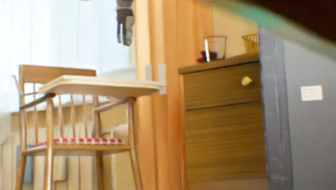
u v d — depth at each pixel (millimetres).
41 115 3286
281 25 358
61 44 3447
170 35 2632
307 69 1453
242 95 2085
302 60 1458
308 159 1420
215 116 2137
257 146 2031
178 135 2576
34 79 2561
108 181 2966
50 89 2156
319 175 1410
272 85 1464
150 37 2680
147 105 2673
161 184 2559
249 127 2056
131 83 2168
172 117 2572
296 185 1416
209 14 2550
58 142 2231
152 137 2654
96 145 2284
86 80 2081
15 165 3214
